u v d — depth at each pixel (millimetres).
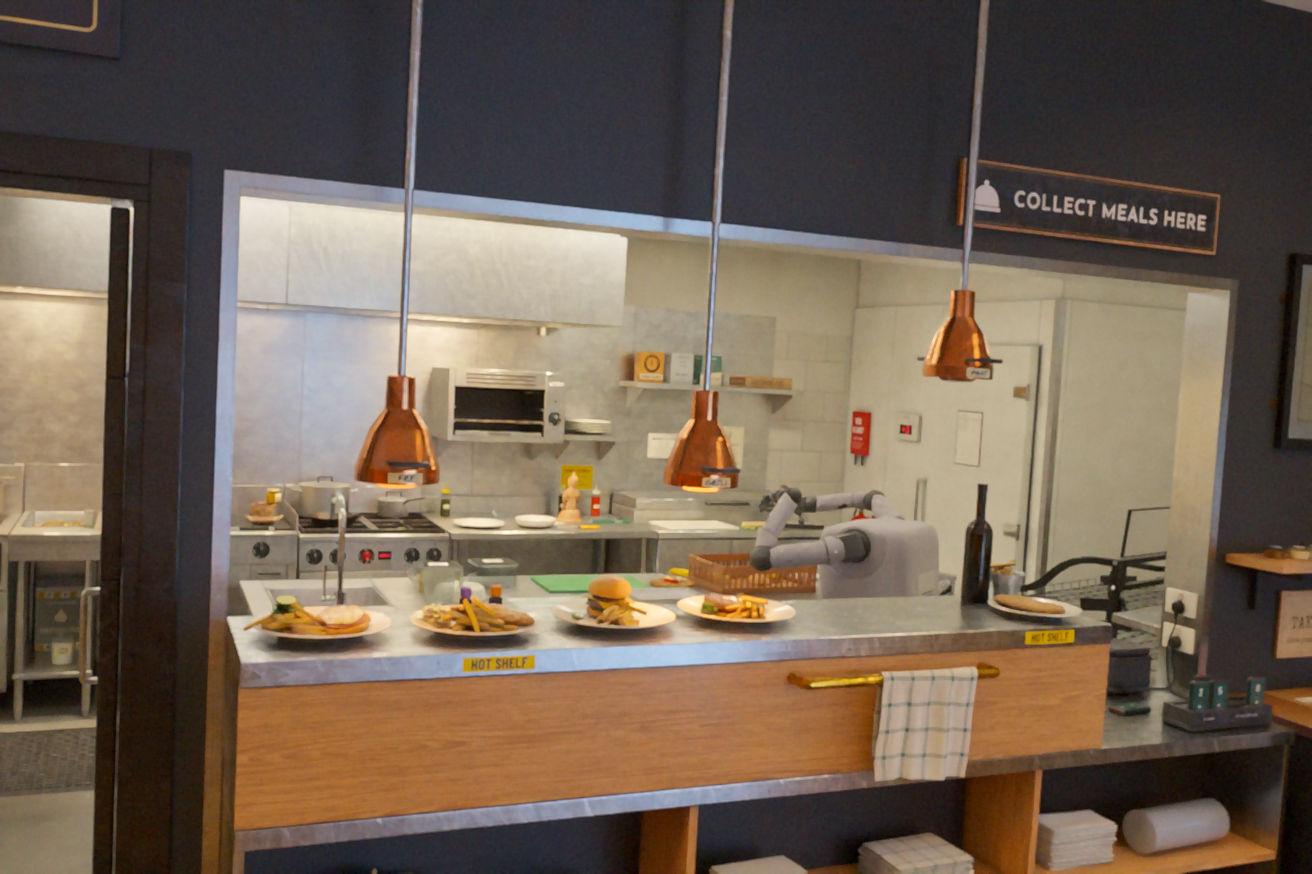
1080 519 6454
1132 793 3470
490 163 2671
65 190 2344
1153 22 3376
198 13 2416
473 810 2407
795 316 7952
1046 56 3241
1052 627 2955
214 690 2527
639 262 7490
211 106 2439
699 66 2849
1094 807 3417
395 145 2587
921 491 7236
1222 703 3294
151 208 2395
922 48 3086
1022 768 2951
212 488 2497
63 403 6285
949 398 7009
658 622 2664
